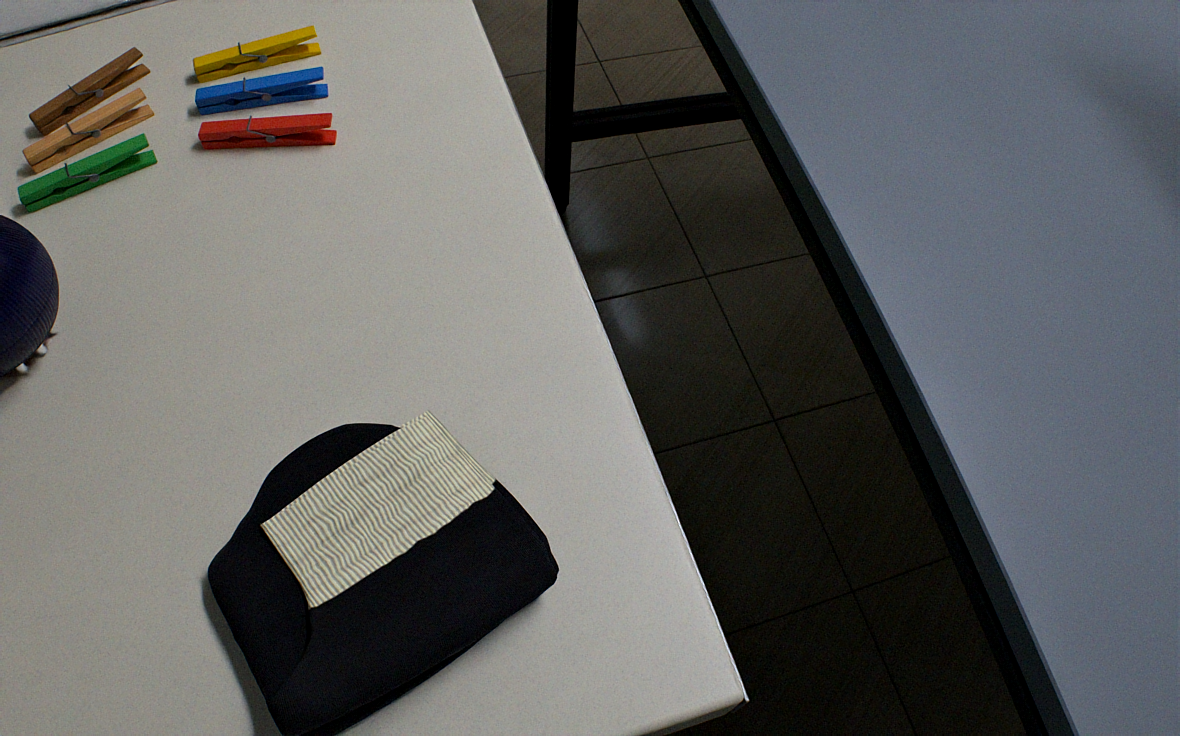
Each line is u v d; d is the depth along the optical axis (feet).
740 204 5.434
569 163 4.950
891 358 1.601
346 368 1.303
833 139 1.842
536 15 6.309
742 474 4.486
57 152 1.485
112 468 1.197
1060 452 1.476
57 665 1.050
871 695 3.927
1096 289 1.674
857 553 4.291
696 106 4.846
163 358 1.295
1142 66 2.078
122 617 1.089
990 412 1.511
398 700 1.062
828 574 4.228
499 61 6.018
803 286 5.130
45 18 1.670
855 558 4.277
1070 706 1.246
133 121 1.541
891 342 1.589
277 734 1.030
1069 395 1.539
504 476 1.228
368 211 1.462
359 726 1.042
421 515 1.161
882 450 4.596
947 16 2.113
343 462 1.202
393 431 1.233
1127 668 1.278
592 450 1.256
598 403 1.295
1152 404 1.539
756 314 5.007
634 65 6.064
